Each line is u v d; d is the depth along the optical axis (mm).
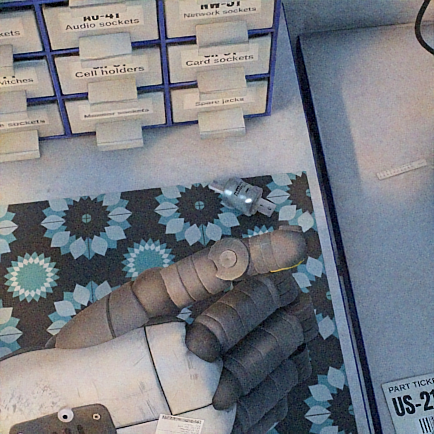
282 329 404
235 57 899
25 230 944
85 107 938
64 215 952
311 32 1134
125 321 387
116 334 386
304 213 956
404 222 1021
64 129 977
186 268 389
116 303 391
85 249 936
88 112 946
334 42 1126
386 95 1093
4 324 900
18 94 897
